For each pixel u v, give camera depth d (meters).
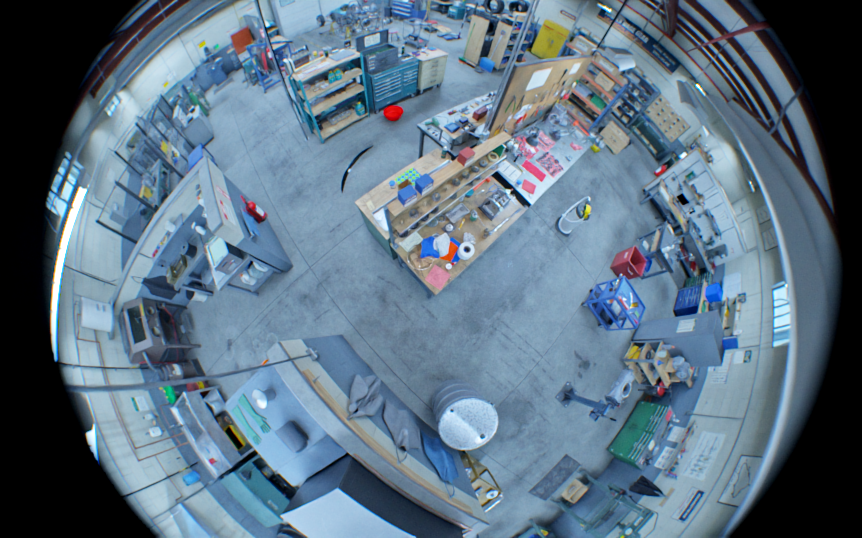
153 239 1.304
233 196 2.024
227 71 4.172
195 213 1.812
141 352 0.984
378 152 3.690
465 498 1.282
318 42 4.963
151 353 1.183
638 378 2.999
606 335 3.273
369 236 3.243
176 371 1.545
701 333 1.797
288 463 1.057
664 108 3.995
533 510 2.163
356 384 1.775
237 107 3.766
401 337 2.908
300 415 1.228
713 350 1.603
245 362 2.412
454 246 2.365
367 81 3.207
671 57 2.583
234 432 1.782
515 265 3.408
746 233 2.407
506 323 3.138
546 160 2.961
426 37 5.418
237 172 3.246
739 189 2.865
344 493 0.740
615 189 4.321
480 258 3.366
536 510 2.162
